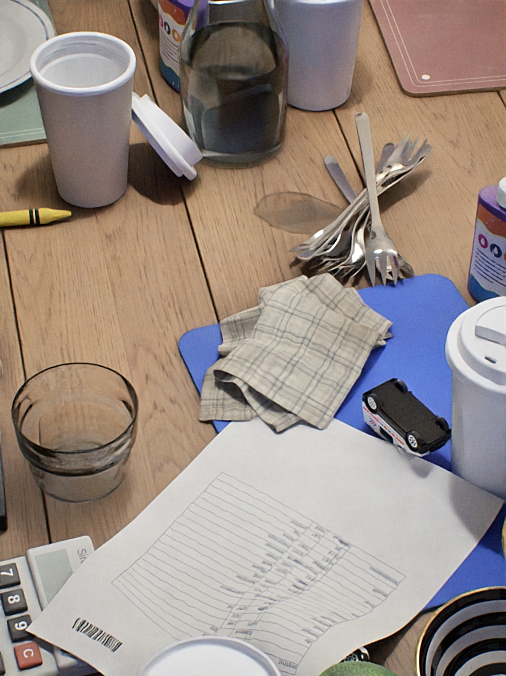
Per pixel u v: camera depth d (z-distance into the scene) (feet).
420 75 5.248
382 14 5.500
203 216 4.763
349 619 3.653
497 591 3.553
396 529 3.910
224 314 4.465
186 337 4.381
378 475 4.031
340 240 4.637
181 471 4.057
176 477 4.043
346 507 3.958
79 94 4.463
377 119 5.107
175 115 5.114
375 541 3.883
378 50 5.379
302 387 4.182
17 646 3.598
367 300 4.490
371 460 4.064
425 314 4.452
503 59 5.315
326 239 4.572
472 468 3.915
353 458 4.071
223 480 4.023
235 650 3.166
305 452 4.085
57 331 4.413
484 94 5.206
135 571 3.807
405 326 4.417
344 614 3.672
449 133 5.058
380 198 4.828
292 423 4.136
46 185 4.862
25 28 5.329
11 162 4.940
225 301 4.502
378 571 3.819
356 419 4.170
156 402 4.226
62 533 3.914
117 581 3.745
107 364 4.324
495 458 3.848
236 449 4.089
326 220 4.751
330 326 4.282
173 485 4.018
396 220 4.756
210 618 3.729
